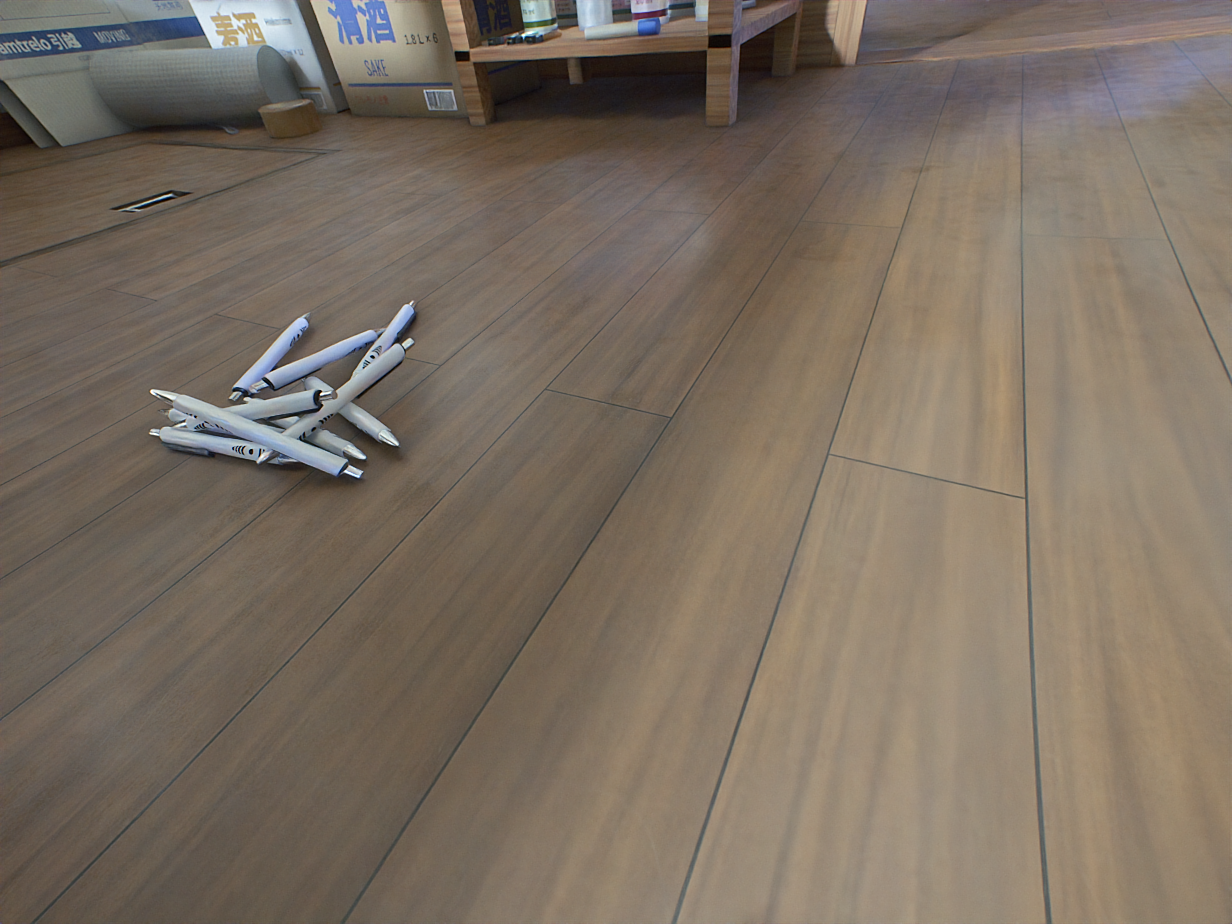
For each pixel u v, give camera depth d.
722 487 0.323
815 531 0.293
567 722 0.233
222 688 0.260
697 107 1.063
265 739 0.240
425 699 0.246
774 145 0.825
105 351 0.534
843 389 0.379
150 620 0.294
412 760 0.228
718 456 0.343
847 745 0.215
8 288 0.678
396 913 0.191
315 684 0.257
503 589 0.286
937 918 0.177
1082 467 0.307
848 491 0.311
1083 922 0.175
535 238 0.643
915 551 0.277
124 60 1.317
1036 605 0.250
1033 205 0.569
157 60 1.303
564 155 0.902
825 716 0.224
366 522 0.331
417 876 0.198
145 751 0.243
